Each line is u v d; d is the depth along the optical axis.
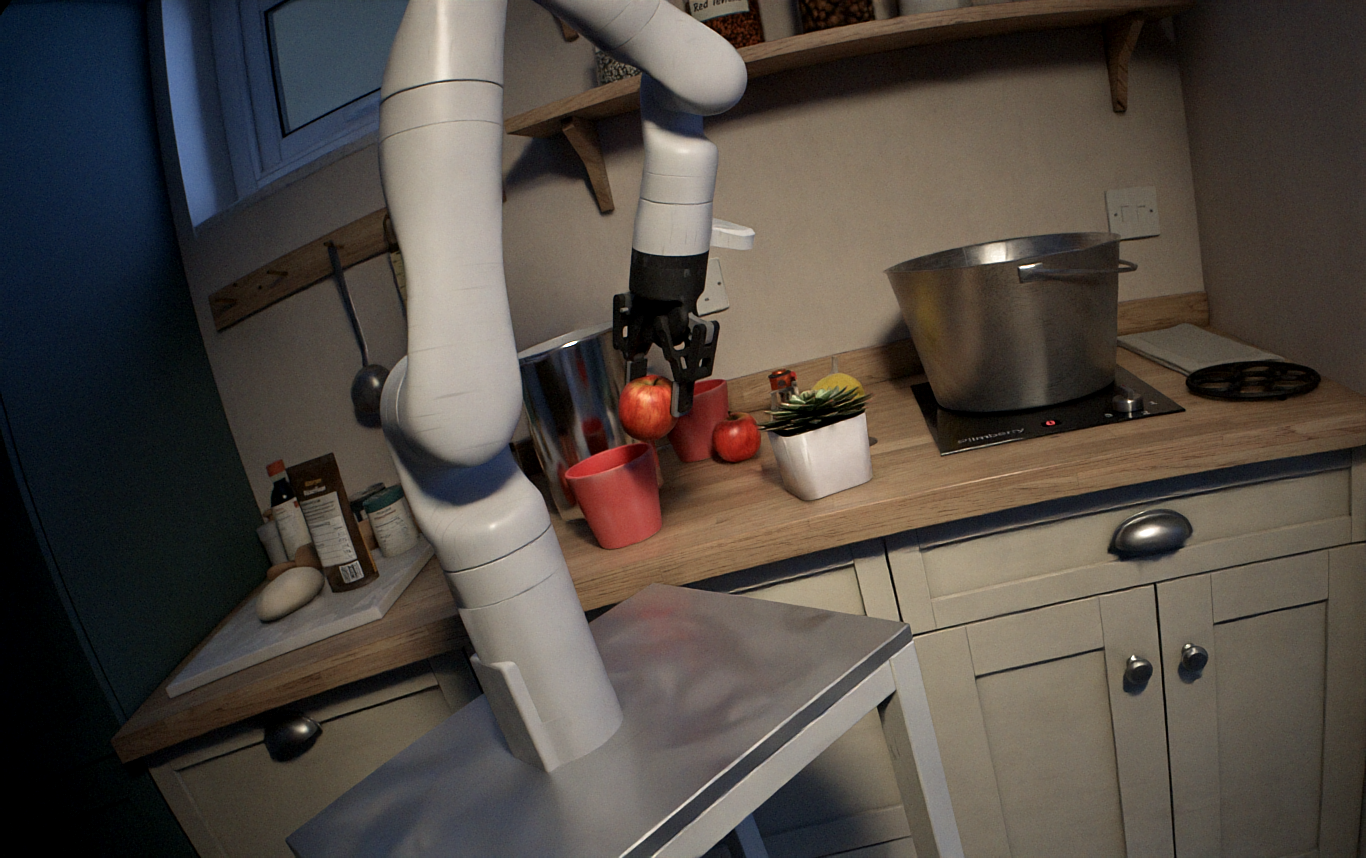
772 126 1.266
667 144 0.716
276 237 1.128
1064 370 1.178
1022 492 1.028
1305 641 1.261
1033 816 1.323
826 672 0.757
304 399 1.288
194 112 0.993
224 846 1.078
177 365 1.096
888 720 0.841
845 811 1.258
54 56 0.581
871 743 1.212
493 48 0.471
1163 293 1.530
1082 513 1.098
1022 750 1.263
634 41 0.608
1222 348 1.353
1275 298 1.281
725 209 1.321
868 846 1.288
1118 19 1.185
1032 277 1.072
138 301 0.969
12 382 0.692
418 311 0.505
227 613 1.236
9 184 0.586
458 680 1.039
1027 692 1.218
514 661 0.651
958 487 1.011
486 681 0.674
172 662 1.074
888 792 1.256
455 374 0.533
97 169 0.792
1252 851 1.443
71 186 0.737
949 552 1.100
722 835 0.672
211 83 1.024
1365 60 0.847
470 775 0.711
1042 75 1.298
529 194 1.229
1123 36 1.192
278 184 1.085
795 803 1.237
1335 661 1.278
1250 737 1.327
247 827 1.073
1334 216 1.043
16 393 0.704
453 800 0.683
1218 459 1.050
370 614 1.001
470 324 0.530
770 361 1.468
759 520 1.016
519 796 0.673
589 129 1.153
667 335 0.834
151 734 0.920
